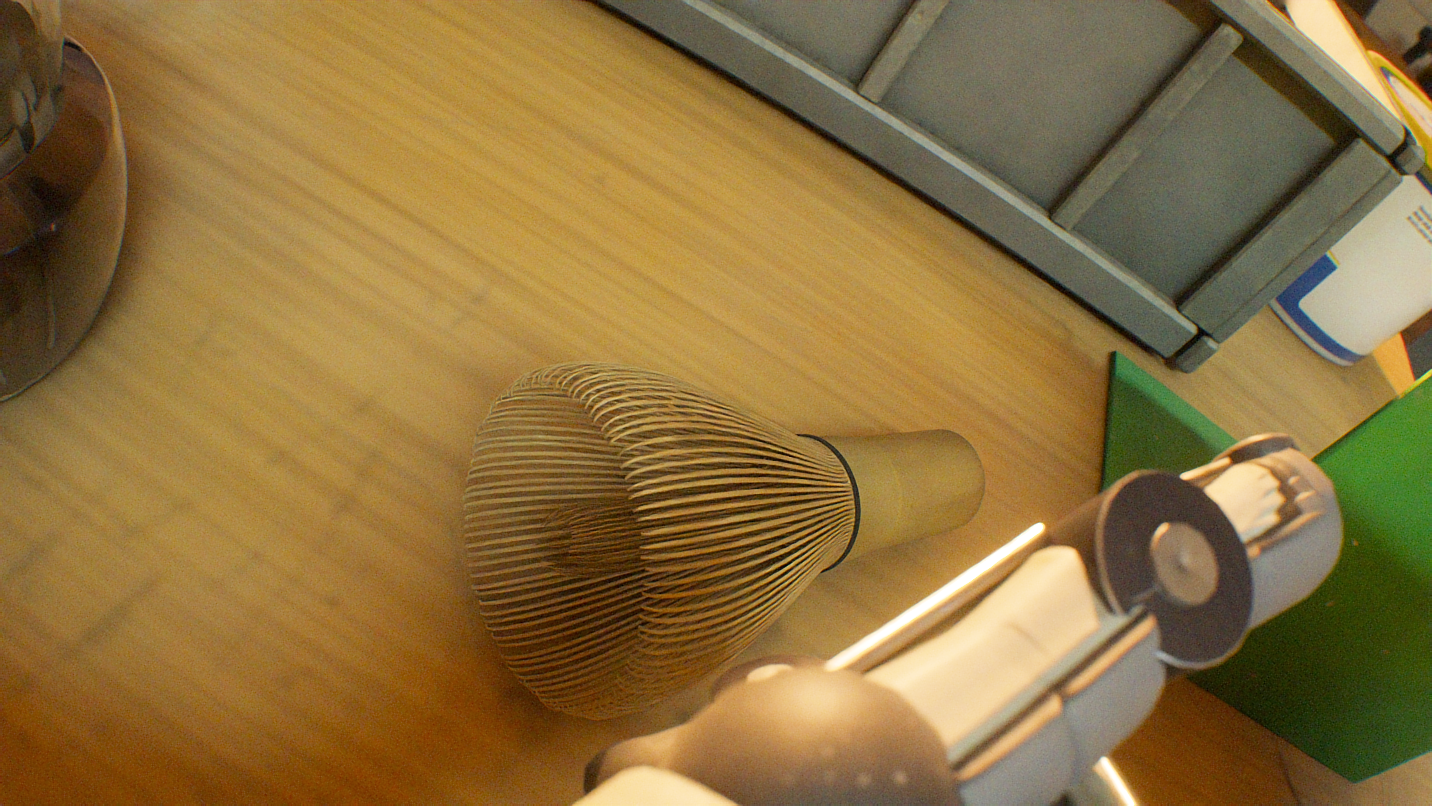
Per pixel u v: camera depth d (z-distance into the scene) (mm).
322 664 153
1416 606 194
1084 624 57
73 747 126
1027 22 264
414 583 169
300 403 179
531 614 174
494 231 226
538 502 190
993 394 271
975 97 286
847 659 58
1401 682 212
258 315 185
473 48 262
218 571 153
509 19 278
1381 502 180
